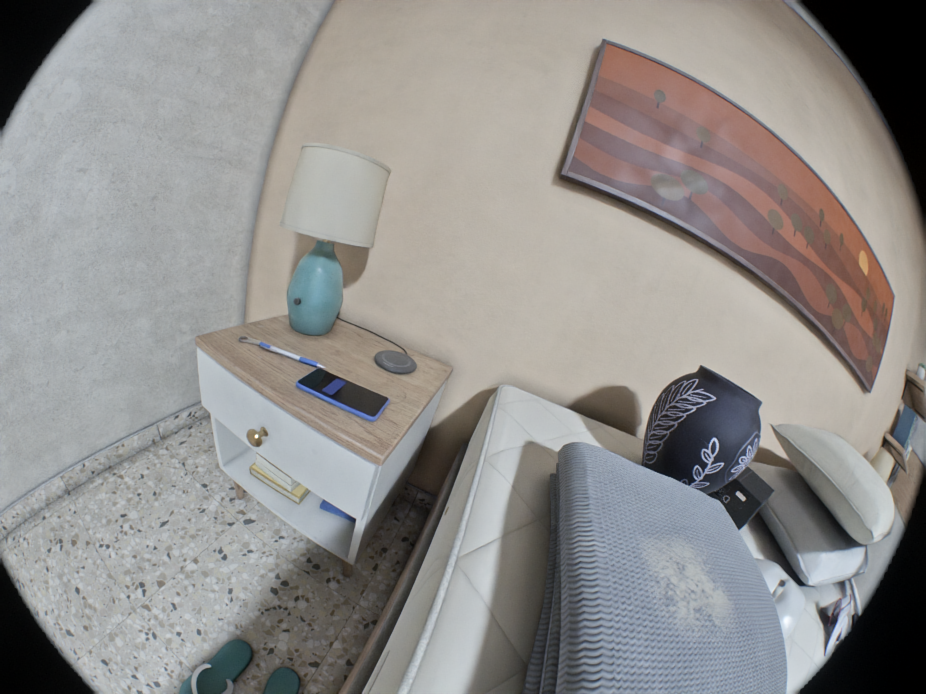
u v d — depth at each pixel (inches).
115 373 18.79
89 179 9.81
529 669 4.79
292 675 11.55
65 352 12.25
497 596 7.42
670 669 2.71
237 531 22.05
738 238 16.31
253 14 13.53
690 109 14.49
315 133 25.88
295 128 26.36
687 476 12.27
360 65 22.31
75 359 13.56
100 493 14.98
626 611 4.57
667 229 19.27
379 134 24.13
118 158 11.71
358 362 22.31
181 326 26.37
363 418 16.13
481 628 6.25
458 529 10.22
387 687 4.60
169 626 9.66
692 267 19.32
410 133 23.33
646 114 16.16
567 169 19.59
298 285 21.41
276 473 22.40
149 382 23.58
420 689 4.27
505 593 7.58
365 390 18.38
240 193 27.17
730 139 13.90
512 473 13.74
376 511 19.58
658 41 13.43
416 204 25.09
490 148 21.85
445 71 20.61
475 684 4.49
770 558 8.78
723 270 18.32
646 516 8.21
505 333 25.87
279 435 16.13
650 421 15.73
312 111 25.23
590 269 22.23
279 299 32.97
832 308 12.89
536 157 21.01
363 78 22.72
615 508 8.38
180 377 28.08
